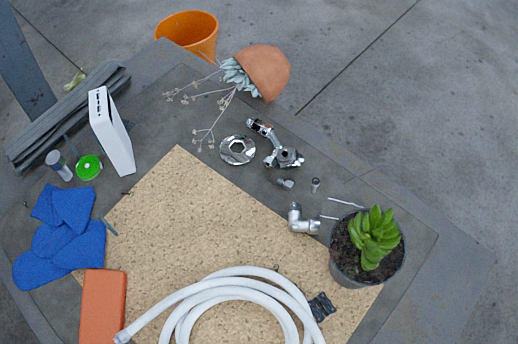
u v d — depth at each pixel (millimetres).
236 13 1839
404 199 572
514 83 1636
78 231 505
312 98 1508
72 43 1745
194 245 516
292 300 453
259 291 460
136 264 496
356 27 1793
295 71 1591
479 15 1992
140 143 615
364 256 401
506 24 1977
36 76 993
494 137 1422
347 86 1548
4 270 481
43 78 1023
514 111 1519
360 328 454
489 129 1446
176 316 435
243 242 520
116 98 685
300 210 533
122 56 1659
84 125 648
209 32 1459
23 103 1002
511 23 1996
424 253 512
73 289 470
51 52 1714
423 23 1861
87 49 1705
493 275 1085
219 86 688
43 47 1747
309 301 472
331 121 1440
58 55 1694
